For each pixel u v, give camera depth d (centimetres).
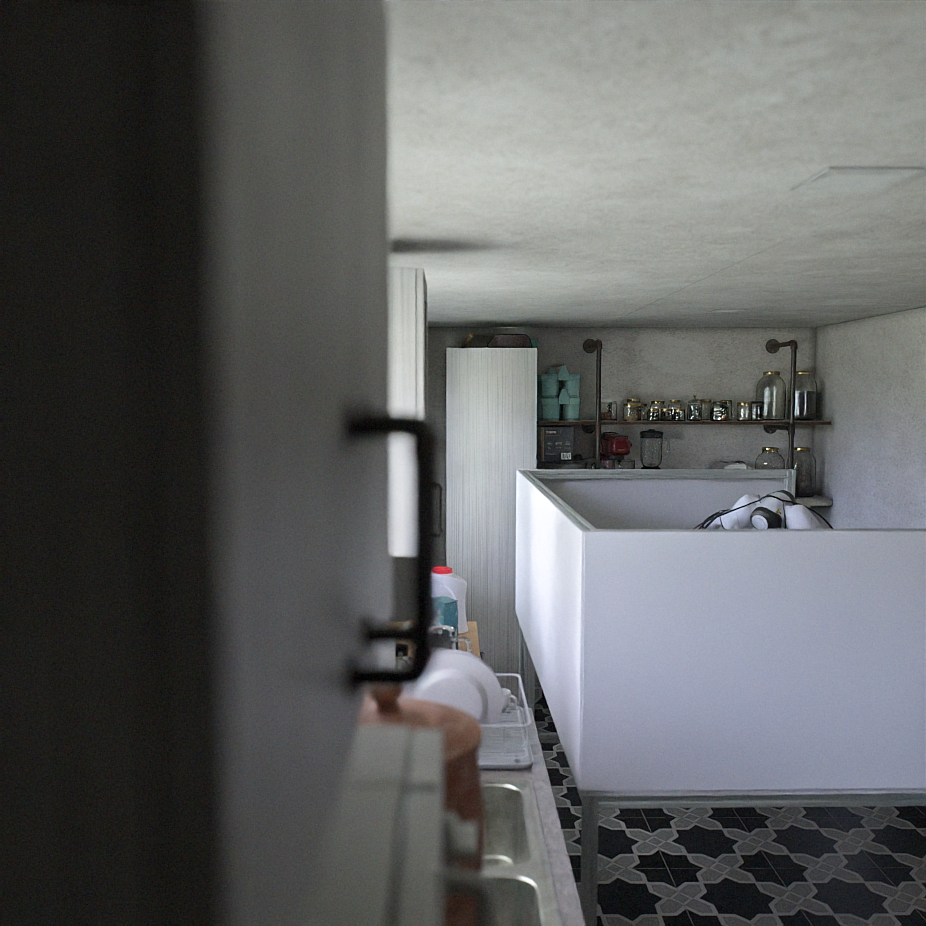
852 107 121.1
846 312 415.5
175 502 20.7
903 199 177.5
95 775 21.0
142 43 19.9
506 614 454.6
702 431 511.1
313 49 34.0
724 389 509.3
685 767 227.0
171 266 20.2
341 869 49.7
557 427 481.4
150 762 21.2
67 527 20.5
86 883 21.2
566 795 402.2
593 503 413.7
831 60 104.2
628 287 320.8
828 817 381.3
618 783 226.9
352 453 47.1
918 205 183.1
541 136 134.7
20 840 21.1
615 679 224.8
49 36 19.7
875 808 389.6
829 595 224.3
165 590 20.8
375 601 61.0
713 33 96.5
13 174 19.9
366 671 45.1
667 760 226.7
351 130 46.6
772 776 227.7
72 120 19.8
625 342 506.9
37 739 20.9
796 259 255.2
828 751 227.5
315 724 34.5
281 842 27.7
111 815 21.1
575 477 408.6
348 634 45.3
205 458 20.6
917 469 396.5
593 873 230.3
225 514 20.9
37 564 20.6
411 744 68.4
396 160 148.4
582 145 139.5
